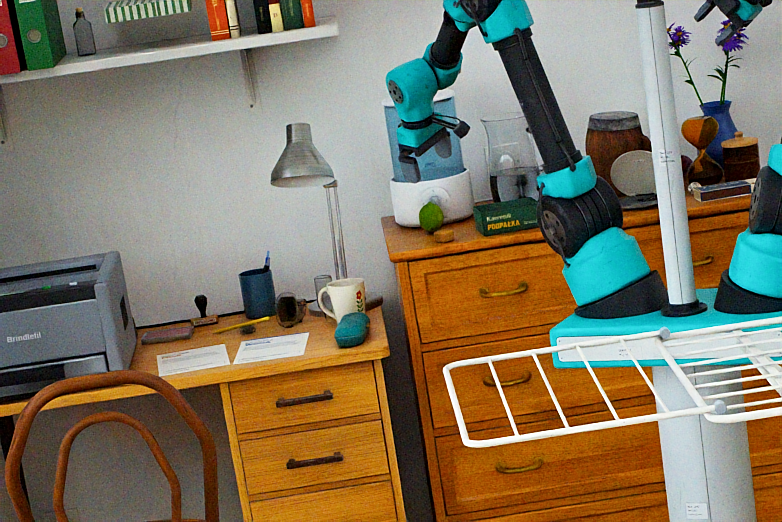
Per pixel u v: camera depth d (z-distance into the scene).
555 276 4.671
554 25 4.972
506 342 4.697
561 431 3.210
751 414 3.210
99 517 5.195
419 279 4.638
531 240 4.631
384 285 5.104
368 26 4.931
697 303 4.157
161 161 4.971
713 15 5.002
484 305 4.674
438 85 4.433
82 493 5.174
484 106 5.009
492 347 4.697
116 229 5.005
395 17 4.932
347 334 4.571
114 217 4.996
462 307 4.670
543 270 4.665
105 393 4.520
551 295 4.682
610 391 4.752
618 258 4.193
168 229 5.017
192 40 4.782
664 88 4.026
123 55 4.657
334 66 4.949
